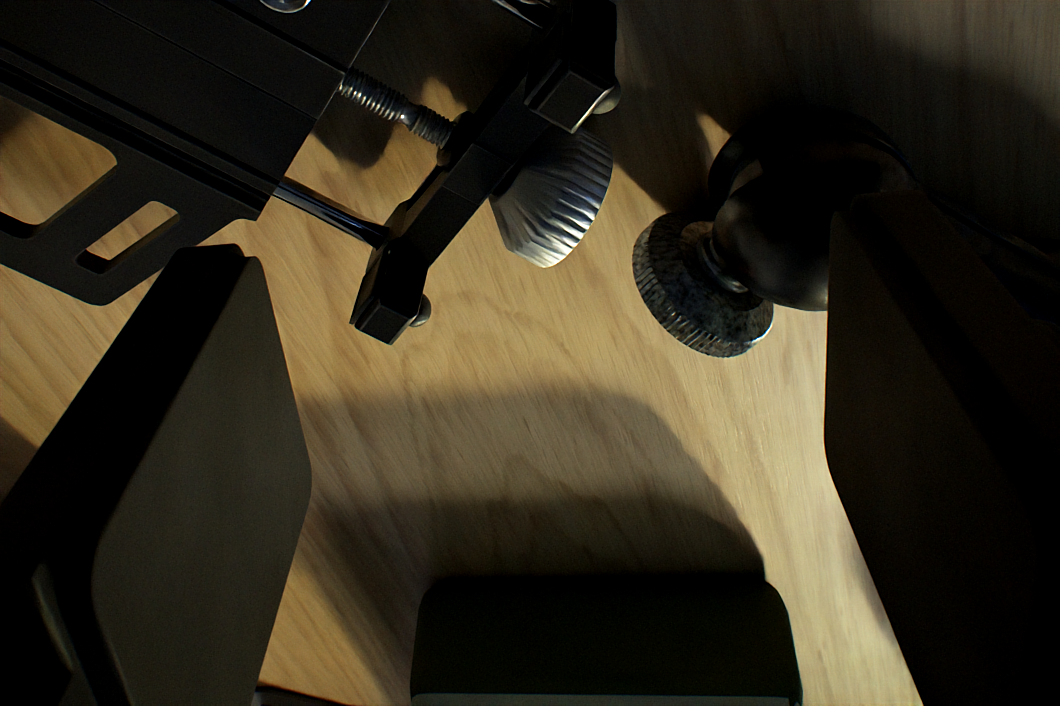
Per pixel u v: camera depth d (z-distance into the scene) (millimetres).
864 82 126
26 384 187
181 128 125
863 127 115
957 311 63
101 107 124
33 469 60
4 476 210
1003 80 124
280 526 87
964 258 69
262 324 87
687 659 195
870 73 125
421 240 132
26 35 119
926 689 68
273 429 87
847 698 247
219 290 80
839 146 112
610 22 111
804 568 207
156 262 141
